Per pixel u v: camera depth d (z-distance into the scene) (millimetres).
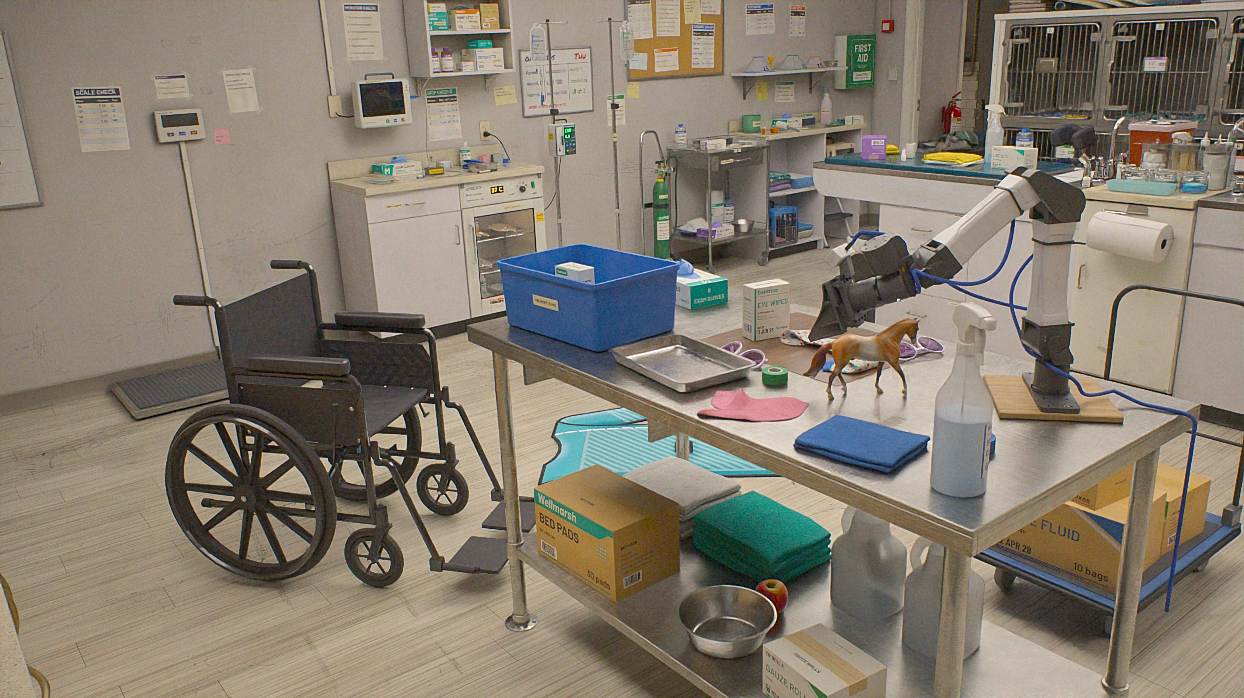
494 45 5718
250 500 2968
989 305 4636
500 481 3711
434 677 2574
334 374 2792
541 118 6104
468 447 4036
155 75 4706
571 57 6131
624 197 6650
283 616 2879
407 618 2845
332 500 2903
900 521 1509
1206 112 5318
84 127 4571
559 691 2499
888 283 1748
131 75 4646
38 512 3606
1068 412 1778
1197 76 5966
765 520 2575
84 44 4499
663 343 2271
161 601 2984
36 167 4489
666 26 6533
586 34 6173
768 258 7165
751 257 7202
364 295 5305
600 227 6579
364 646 2719
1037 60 6004
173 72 4755
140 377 4905
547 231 6320
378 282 5164
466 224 5403
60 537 3410
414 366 3284
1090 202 4112
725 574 2521
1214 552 2757
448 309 5462
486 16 5513
